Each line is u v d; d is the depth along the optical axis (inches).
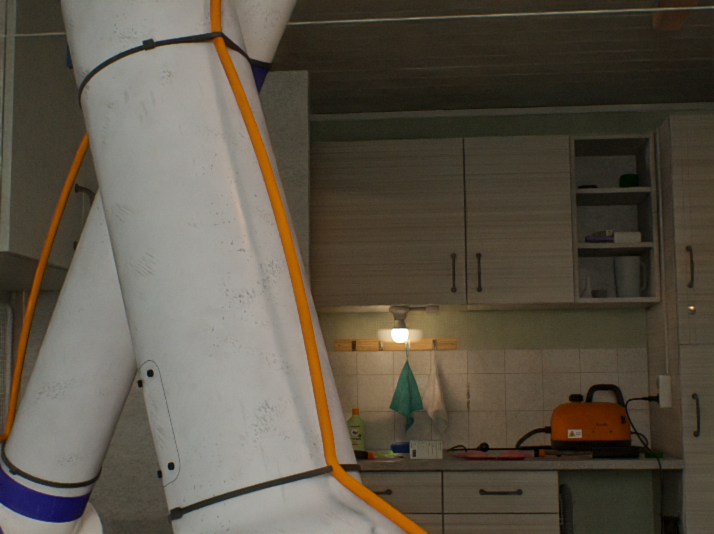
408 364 166.54
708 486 139.61
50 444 35.21
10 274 91.88
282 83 112.07
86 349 34.69
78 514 36.82
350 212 158.08
